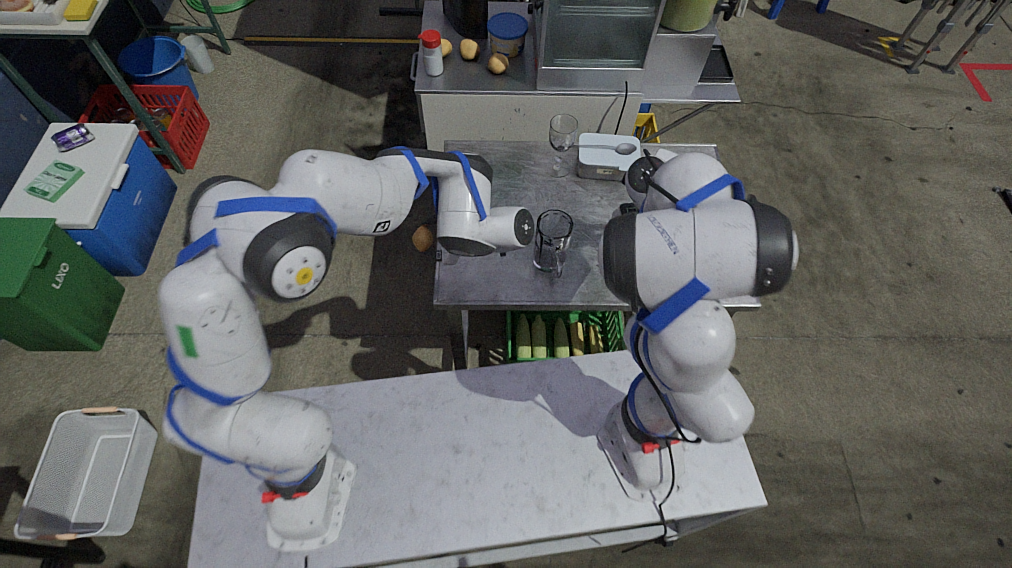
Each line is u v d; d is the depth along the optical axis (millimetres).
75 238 1950
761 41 3034
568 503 1110
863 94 2828
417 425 1184
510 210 985
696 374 655
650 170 945
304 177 670
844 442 1904
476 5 1503
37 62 2177
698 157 653
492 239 972
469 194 946
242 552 1051
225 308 650
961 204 2465
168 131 2284
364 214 732
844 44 3036
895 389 2008
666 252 593
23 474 1791
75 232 1919
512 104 1512
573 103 1510
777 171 2543
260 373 737
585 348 2058
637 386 1012
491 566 1684
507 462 1148
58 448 1836
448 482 1125
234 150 2536
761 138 2650
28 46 2134
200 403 728
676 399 860
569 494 1118
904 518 1781
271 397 824
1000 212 2446
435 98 1493
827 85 2858
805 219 2402
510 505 1105
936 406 1978
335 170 688
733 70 2903
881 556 1723
